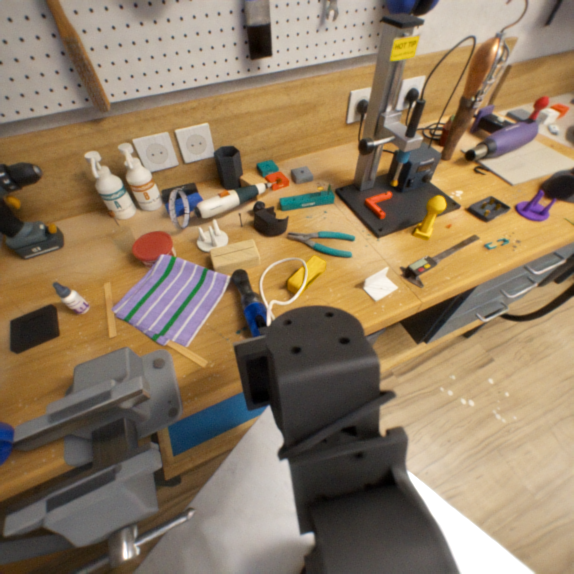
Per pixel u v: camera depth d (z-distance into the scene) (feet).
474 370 4.546
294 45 2.196
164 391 1.501
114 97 1.977
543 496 3.582
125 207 2.331
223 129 2.432
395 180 2.140
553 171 2.626
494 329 4.964
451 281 1.941
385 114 1.945
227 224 2.337
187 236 2.263
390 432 0.520
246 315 1.693
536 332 4.912
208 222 2.357
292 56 2.245
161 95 2.144
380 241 2.181
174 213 2.081
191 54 1.979
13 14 1.544
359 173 2.419
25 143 1.960
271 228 2.145
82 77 1.787
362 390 0.508
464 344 4.812
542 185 2.530
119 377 1.340
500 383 4.416
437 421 4.119
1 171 1.749
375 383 0.506
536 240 2.149
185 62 1.998
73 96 1.886
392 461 0.532
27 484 1.361
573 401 4.237
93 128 2.055
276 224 2.128
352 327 0.567
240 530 1.448
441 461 3.827
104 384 1.164
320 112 2.682
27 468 1.348
